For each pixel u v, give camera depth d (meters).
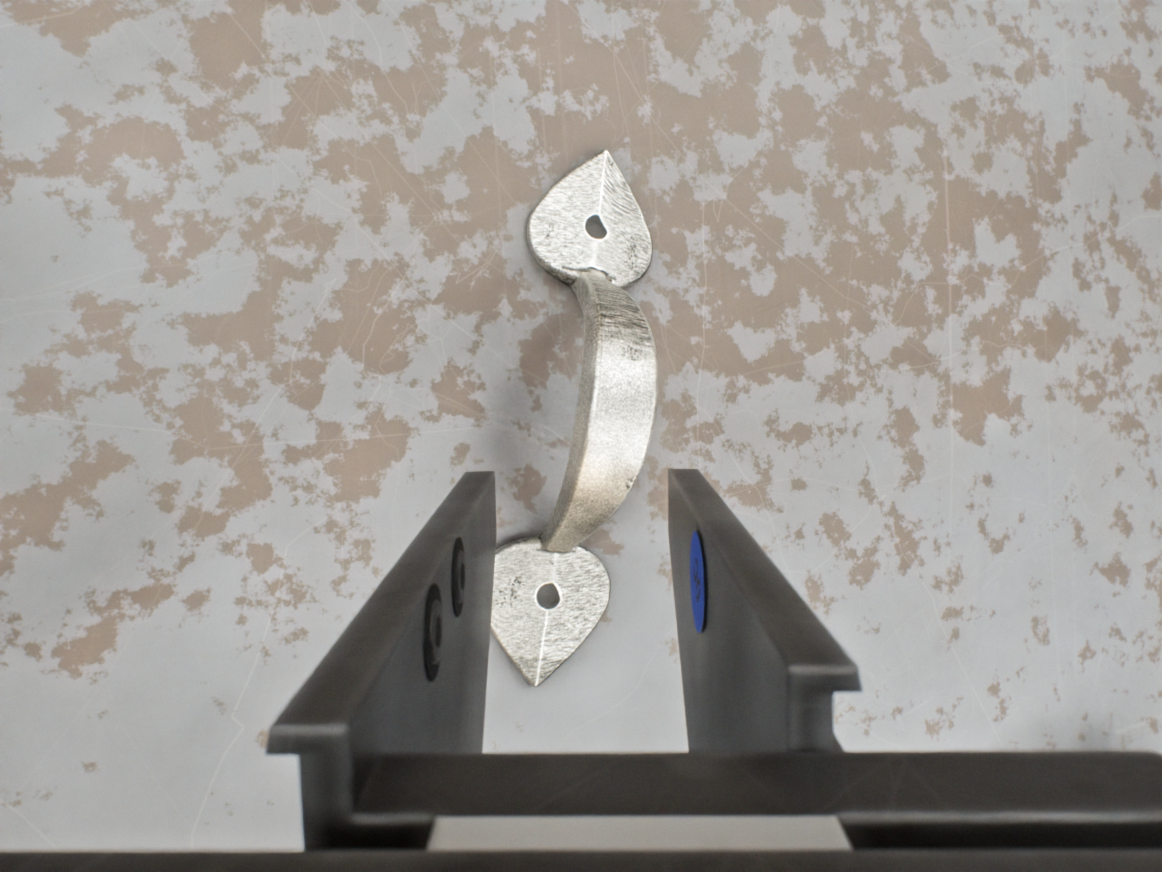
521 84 0.178
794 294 0.199
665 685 0.184
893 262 0.210
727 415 0.192
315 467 0.161
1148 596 0.236
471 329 0.172
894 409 0.208
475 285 0.173
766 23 0.200
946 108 0.218
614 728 0.180
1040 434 0.224
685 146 0.191
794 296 0.199
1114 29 0.240
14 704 0.143
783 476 0.196
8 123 0.146
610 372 0.149
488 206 0.175
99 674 0.147
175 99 0.155
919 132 0.214
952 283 0.216
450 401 0.170
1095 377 0.232
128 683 0.149
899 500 0.208
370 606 0.066
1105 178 0.236
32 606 0.144
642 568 0.183
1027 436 0.223
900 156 0.212
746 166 0.196
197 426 0.154
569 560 0.173
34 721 0.143
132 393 0.151
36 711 0.144
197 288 0.155
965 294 0.217
